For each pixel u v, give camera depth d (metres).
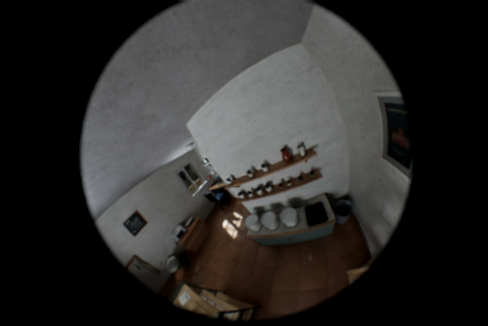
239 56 0.519
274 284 0.558
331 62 0.366
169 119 0.782
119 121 0.254
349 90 0.388
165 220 1.790
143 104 0.359
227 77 0.755
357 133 0.524
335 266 0.361
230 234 1.965
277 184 1.203
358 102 0.359
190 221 2.134
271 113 0.898
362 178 0.574
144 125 0.524
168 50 0.188
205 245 1.837
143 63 0.148
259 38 0.370
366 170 0.492
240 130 1.054
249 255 1.248
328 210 0.826
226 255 1.394
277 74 0.715
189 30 0.148
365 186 0.520
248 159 1.176
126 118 0.299
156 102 0.450
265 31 0.305
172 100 0.573
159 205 1.864
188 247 1.495
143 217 1.291
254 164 1.183
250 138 1.063
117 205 0.777
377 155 0.316
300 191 1.175
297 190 1.180
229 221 2.446
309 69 0.597
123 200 0.990
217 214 3.031
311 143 0.901
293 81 0.705
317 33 0.226
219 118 1.055
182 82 0.476
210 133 1.165
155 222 1.511
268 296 0.378
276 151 1.045
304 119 0.829
